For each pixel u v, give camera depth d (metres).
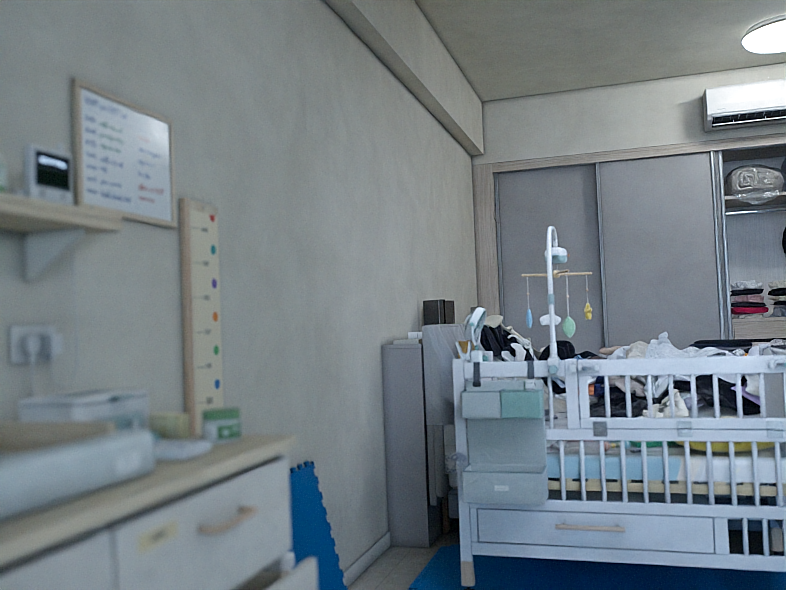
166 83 2.037
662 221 5.850
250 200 2.470
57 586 0.884
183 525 1.137
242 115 2.446
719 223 5.753
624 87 5.943
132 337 1.842
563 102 6.085
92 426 1.236
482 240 6.256
